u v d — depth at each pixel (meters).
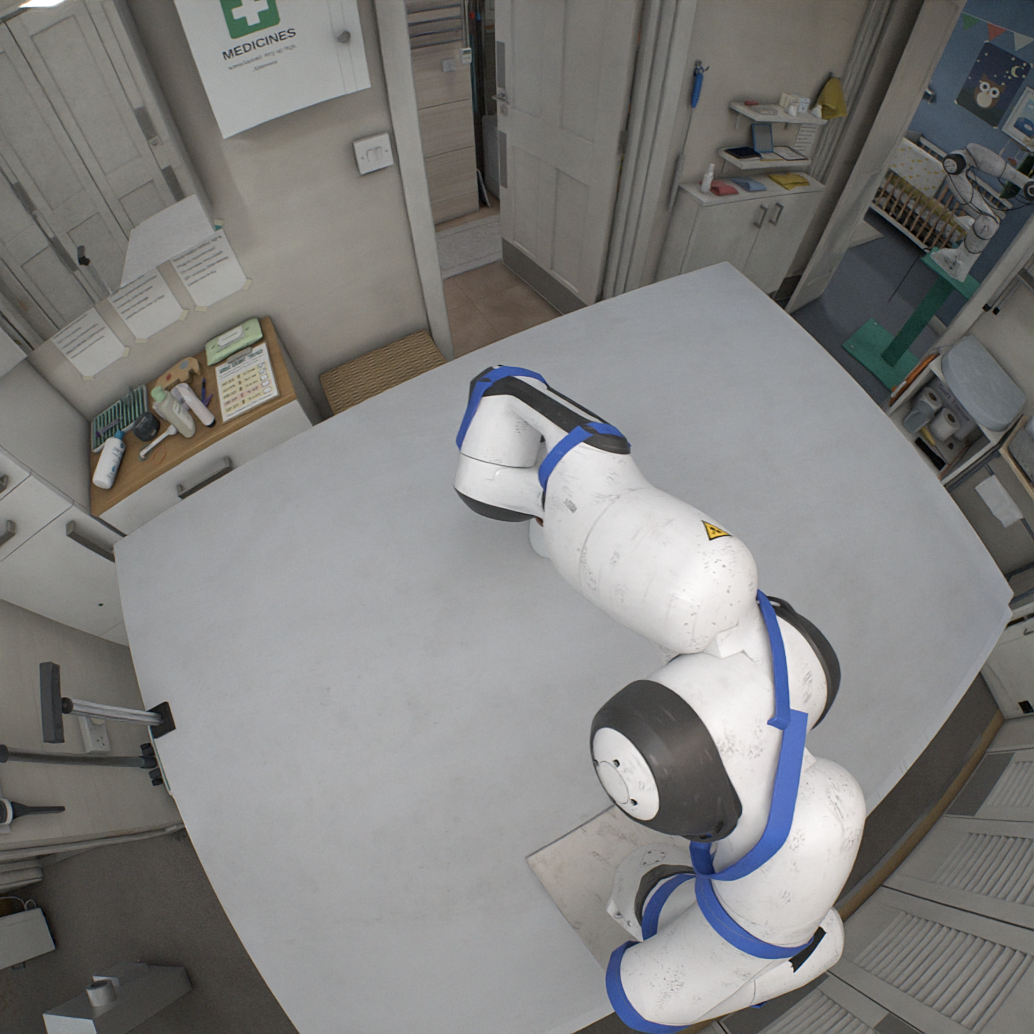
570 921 0.609
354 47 0.579
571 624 0.842
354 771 0.724
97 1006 0.631
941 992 0.580
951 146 2.293
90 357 0.868
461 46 1.726
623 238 1.647
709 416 1.040
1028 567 1.335
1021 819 0.878
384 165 0.936
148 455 0.939
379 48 0.689
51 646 1.005
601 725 0.287
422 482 0.960
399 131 0.882
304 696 0.776
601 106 1.250
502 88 1.533
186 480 1.009
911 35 0.866
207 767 0.706
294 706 0.767
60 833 0.685
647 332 1.151
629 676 0.802
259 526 0.915
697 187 1.448
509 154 1.808
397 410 1.037
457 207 2.649
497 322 2.274
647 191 1.406
